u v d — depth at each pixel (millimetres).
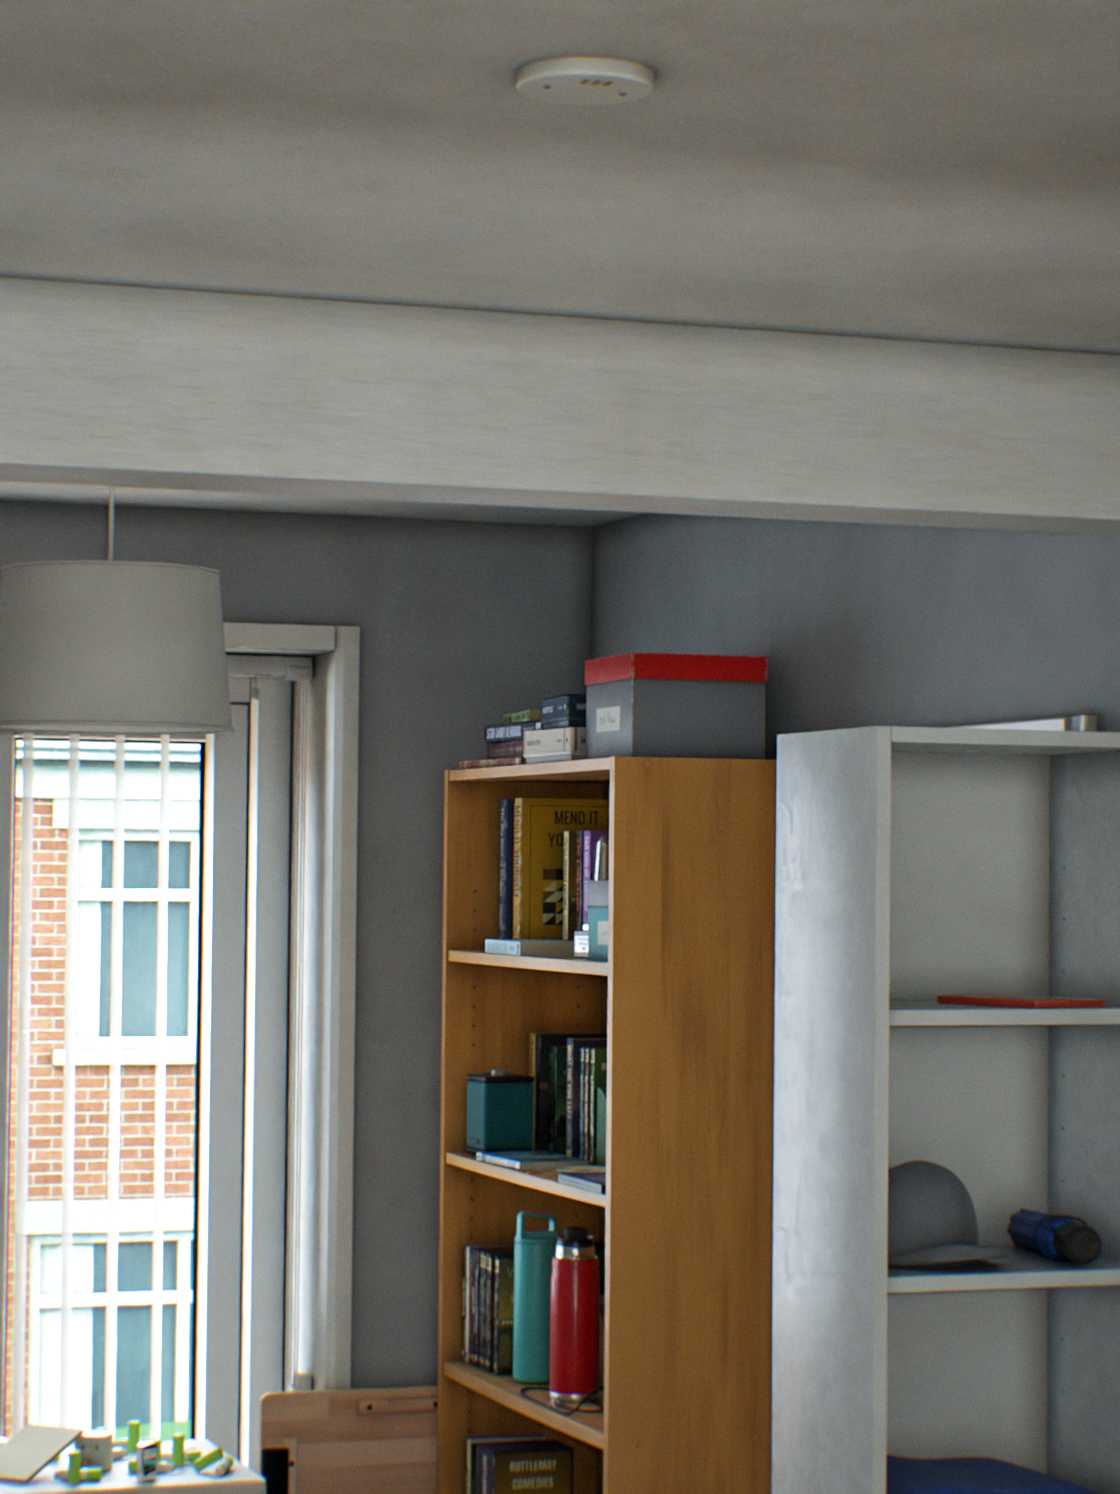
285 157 2811
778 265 3287
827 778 3889
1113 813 3993
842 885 3843
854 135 2706
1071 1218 3927
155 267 3332
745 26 2361
